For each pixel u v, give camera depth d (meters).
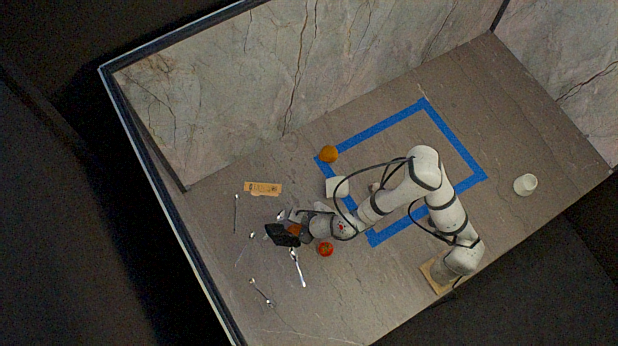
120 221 1.187
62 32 0.987
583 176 1.881
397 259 1.736
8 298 0.451
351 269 1.719
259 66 1.431
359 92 1.978
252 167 1.873
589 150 1.931
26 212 0.614
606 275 2.474
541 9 1.834
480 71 2.079
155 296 1.130
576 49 1.773
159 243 1.618
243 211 1.800
